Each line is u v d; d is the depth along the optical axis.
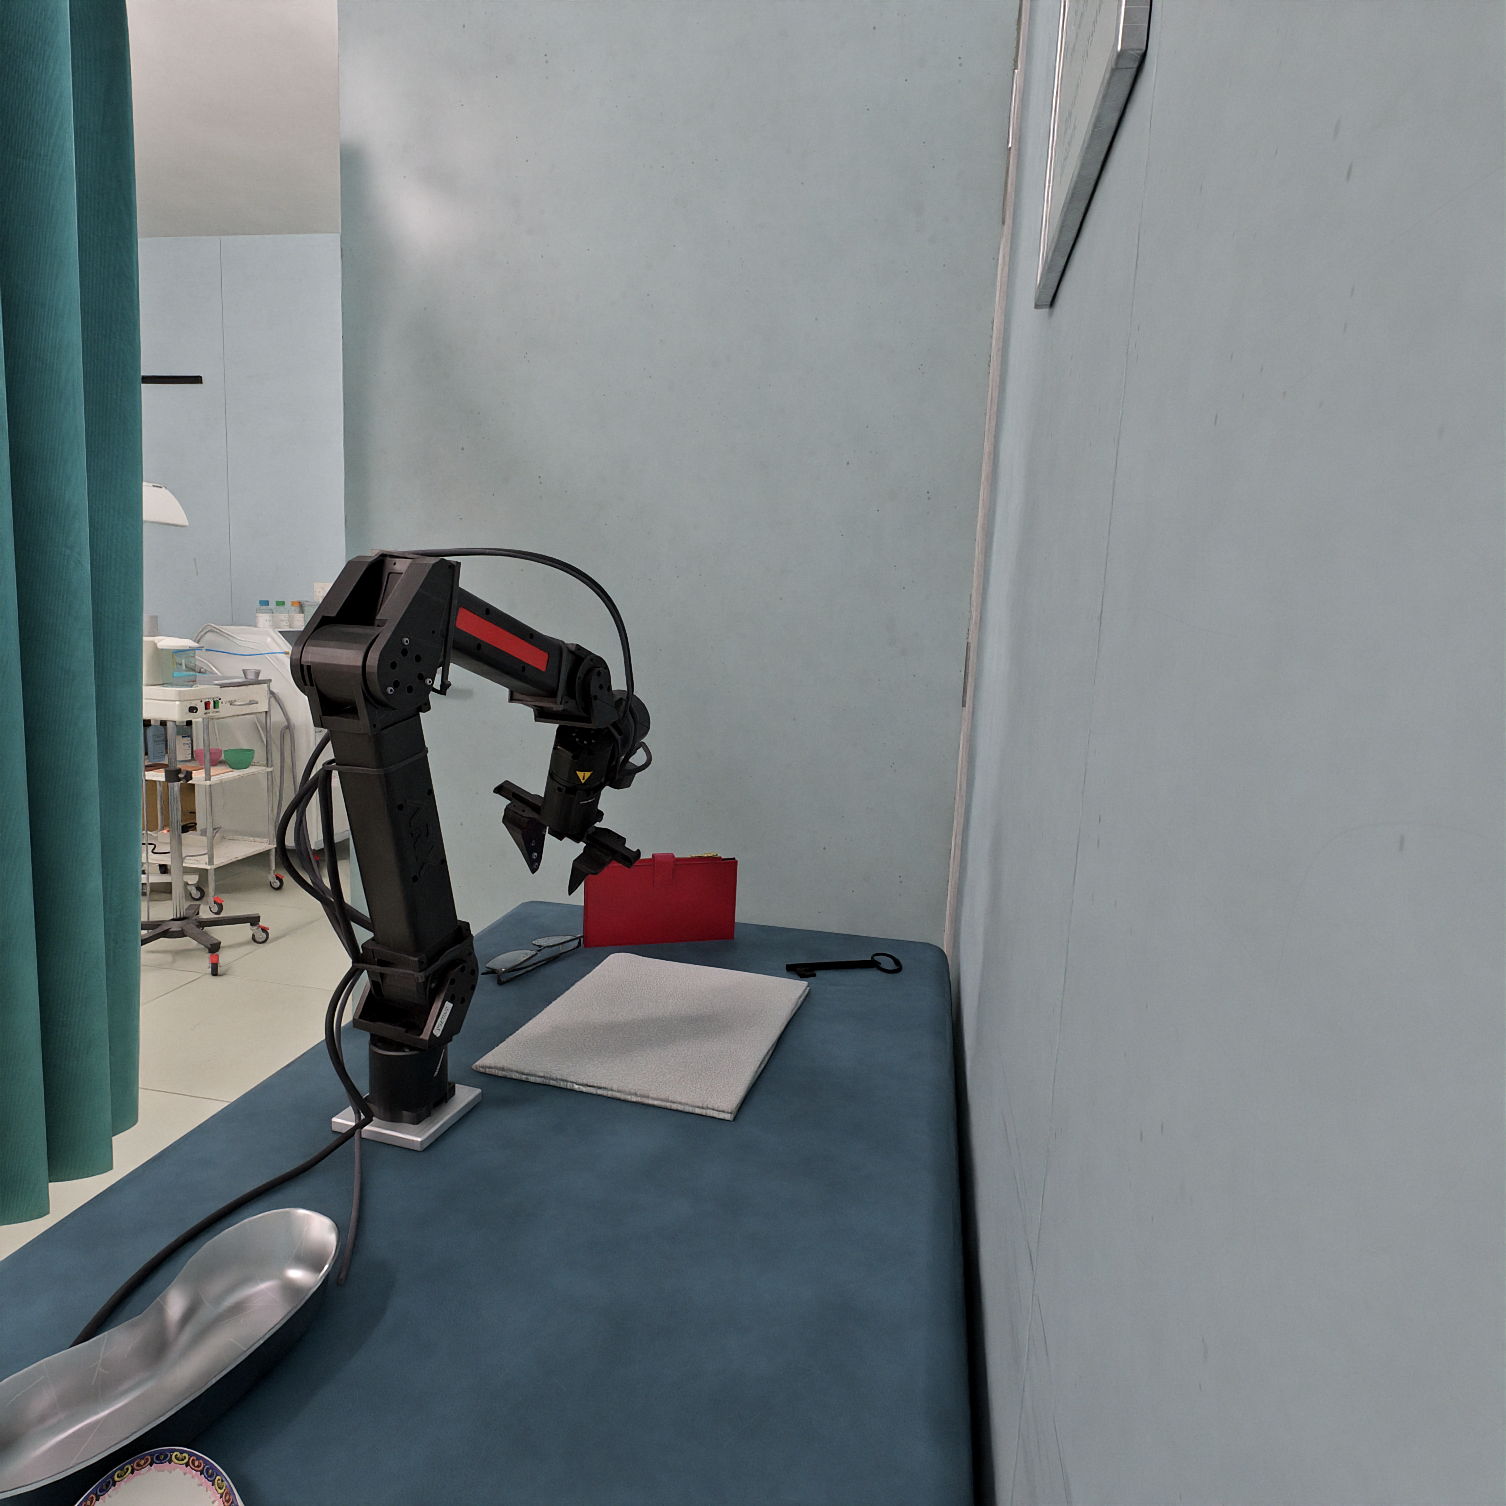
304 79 2.936
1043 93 0.915
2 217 1.138
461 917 1.582
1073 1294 0.339
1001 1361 0.521
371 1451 0.473
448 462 1.476
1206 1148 0.207
